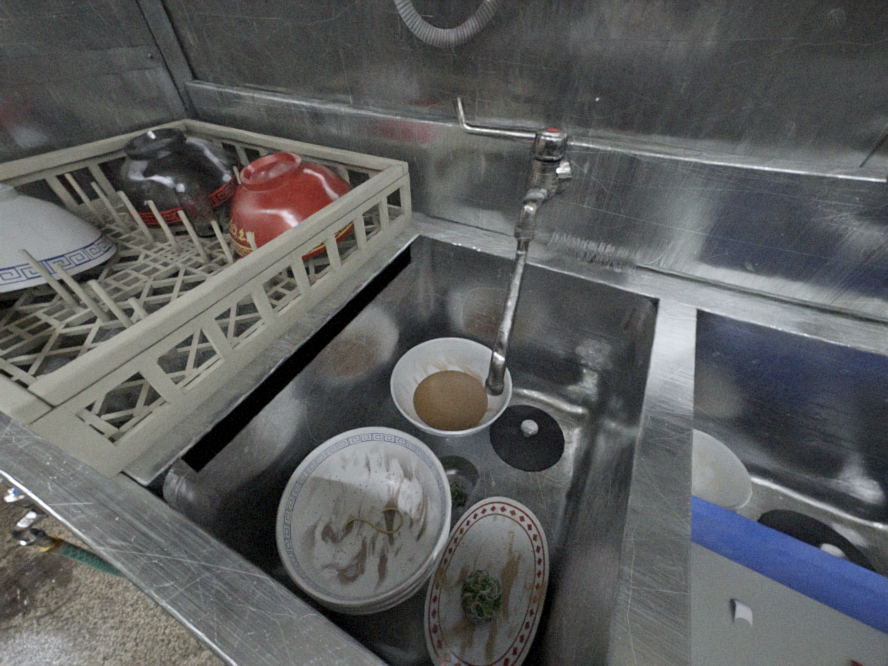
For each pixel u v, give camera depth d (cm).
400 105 57.2
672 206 45.8
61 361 41.7
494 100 50.6
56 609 91.3
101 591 93.5
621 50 41.5
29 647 86.8
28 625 89.5
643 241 50.0
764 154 41.6
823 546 49.6
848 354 42.2
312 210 49.1
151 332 30.0
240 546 42.9
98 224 60.3
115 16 61.0
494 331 66.0
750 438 55.2
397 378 64.4
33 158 55.6
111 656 85.0
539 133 41.4
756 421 52.9
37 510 66.8
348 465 51.6
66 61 57.7
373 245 54.4
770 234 43.2
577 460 60.6
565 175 48.4
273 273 39.3
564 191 50.7
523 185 52.8
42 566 97.7
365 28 52.6
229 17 61.5
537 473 59.8
